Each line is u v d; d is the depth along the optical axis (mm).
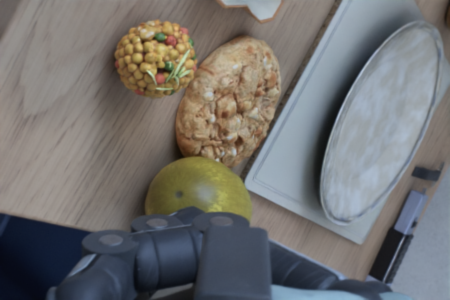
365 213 675
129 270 191
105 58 371
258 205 561
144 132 419
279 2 436
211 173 412
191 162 417
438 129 814
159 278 197
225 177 417
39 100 348
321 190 580
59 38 342
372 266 829
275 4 435
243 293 126
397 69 632
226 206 408
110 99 386
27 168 360
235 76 436
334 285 176
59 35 341
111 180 414
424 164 827
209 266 136
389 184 702
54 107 357
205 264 137
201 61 433
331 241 706
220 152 453
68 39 347
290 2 480
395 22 600
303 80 524
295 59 515
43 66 342
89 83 369
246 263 138
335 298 160
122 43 363
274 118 521
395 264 819
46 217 385
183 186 403
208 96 424
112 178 414
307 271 181
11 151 348
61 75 352
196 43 422
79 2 342
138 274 194
